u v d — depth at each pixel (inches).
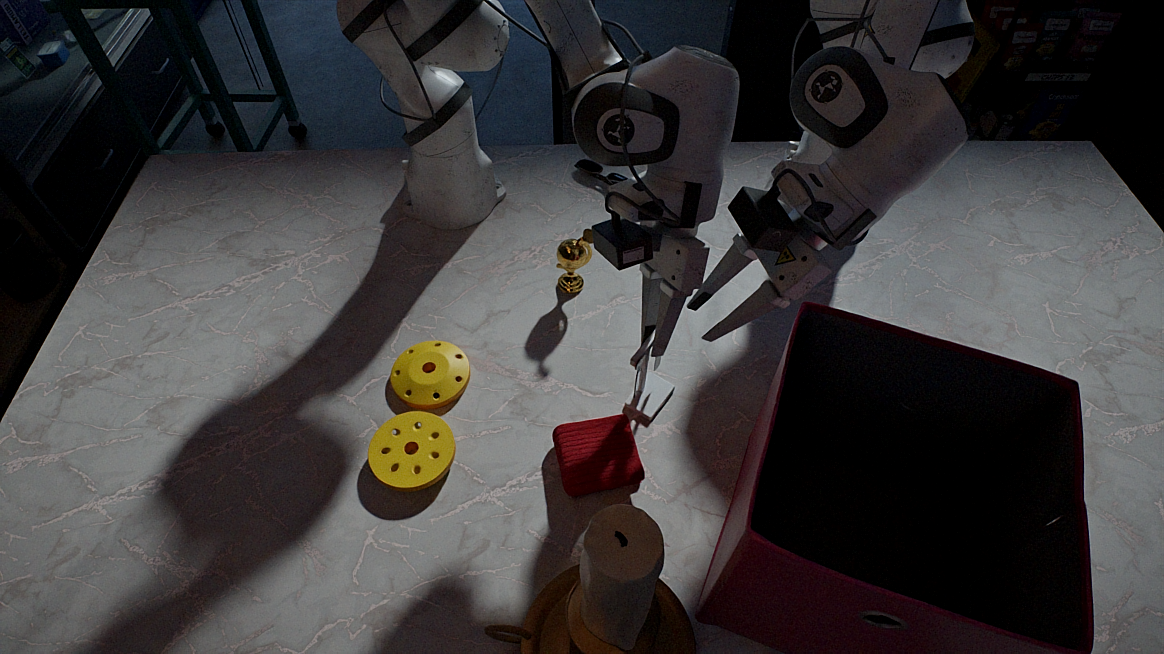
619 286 42.35
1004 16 82.04
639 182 26.99
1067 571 21.46
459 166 42.28
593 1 75.67
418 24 34.09
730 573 24.15
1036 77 83.03
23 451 35.06
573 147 50.97
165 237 45.02
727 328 31.99
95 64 79.21
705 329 40.27
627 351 39.25
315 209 46.69
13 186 70.70
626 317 40.81
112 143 90.96
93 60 78.78
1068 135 100.83
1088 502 33.48
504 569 31.48
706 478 34.35
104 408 36.74
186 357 38.90
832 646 25.72
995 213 46.73
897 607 20.67
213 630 29.68
